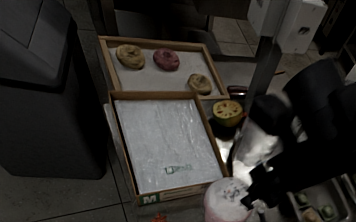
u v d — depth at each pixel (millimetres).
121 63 863
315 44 2720
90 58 1578
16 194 1143
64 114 885
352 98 236
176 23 1708
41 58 739
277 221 624
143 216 506
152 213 515
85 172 1217
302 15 545
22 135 942
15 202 1129
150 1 1697
